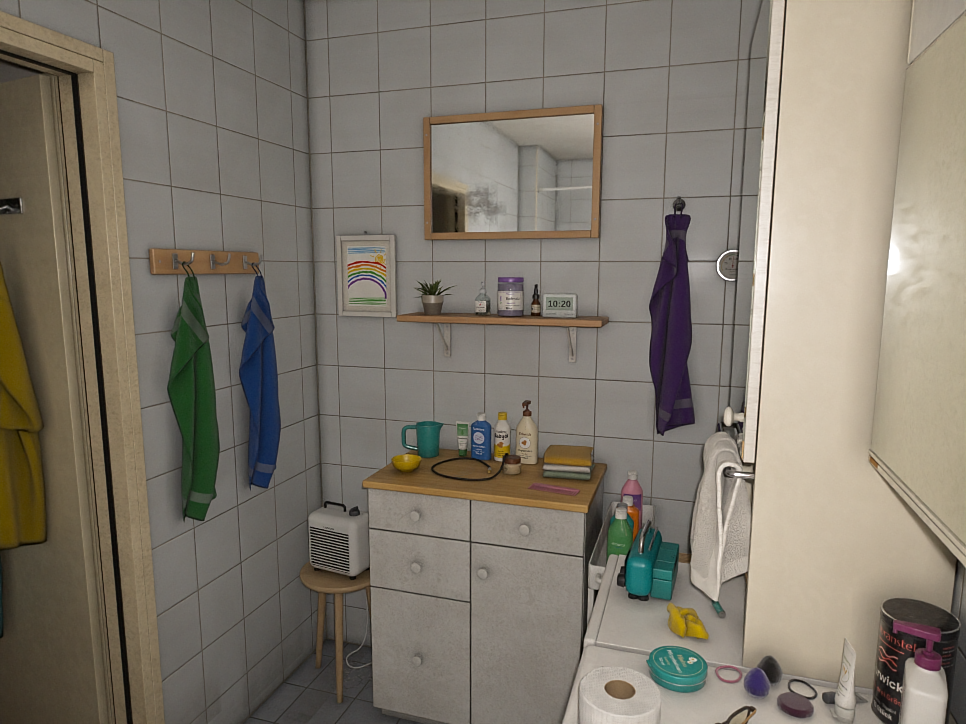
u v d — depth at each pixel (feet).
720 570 3.721
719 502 3.686
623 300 7.129
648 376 7.161
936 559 3.352
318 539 7.697
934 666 2.890
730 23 6.436
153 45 5.694
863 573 3.469
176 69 5.955
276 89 7.362
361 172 7.865
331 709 7.545
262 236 7.249
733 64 6.479
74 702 6.319
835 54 3.178
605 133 6.942
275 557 7.769
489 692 6.755
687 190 6.772
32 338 5.838
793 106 3.264
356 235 7.949
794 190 3.315
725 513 3.758
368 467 8.412
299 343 8.033
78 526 5.885
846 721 3.265
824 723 3.272
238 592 7.147
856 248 3.266
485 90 7.269
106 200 5.275
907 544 3.384
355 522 7.532
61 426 5.804
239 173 6.837
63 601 6.172
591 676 3.129
